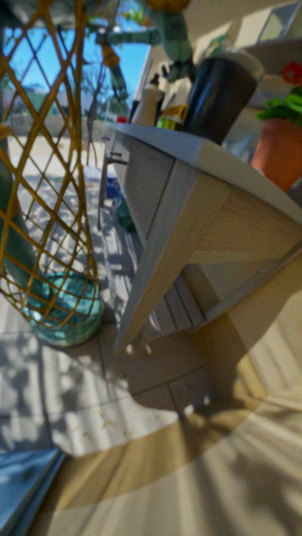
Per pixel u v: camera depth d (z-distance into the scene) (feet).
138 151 0.677
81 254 3.446
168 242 0.475
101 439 1.380
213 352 2.381
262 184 0.342
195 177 0.323
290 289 1.299
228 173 0.293
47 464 0.713
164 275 0.633
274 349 1.424
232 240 0.694
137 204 0.716
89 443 1.294
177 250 0.523
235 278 1.983
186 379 2.334
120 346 1.664
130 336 1.364
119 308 2.039
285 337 1.319
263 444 0.663
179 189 0.386
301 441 0.480
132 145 0.774
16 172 0.476
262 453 0.578
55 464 0.802
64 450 1.119
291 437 0.571
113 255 2.664
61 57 0.242
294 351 1.204
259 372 1.566
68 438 1.250
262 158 0.817
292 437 0.565
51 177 5.805
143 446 1.258
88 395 1.742
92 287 2.345
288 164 0.711
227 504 0.289
